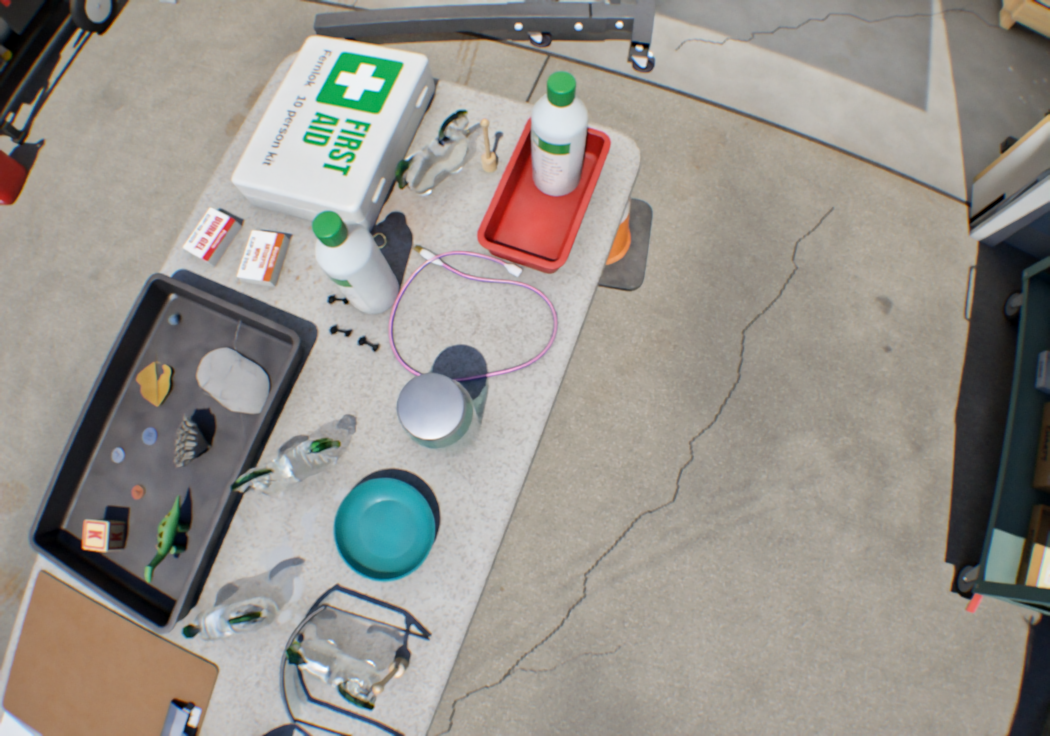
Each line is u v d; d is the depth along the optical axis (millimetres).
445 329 789
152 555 720
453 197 835
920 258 1587
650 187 1651
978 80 1746
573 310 791
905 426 1474
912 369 1510
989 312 1544
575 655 1365
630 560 1416
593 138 808
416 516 725
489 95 876
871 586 1380
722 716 1318
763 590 1389
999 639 1327
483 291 800
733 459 1468
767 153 1673
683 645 1364
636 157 845
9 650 690
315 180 763
